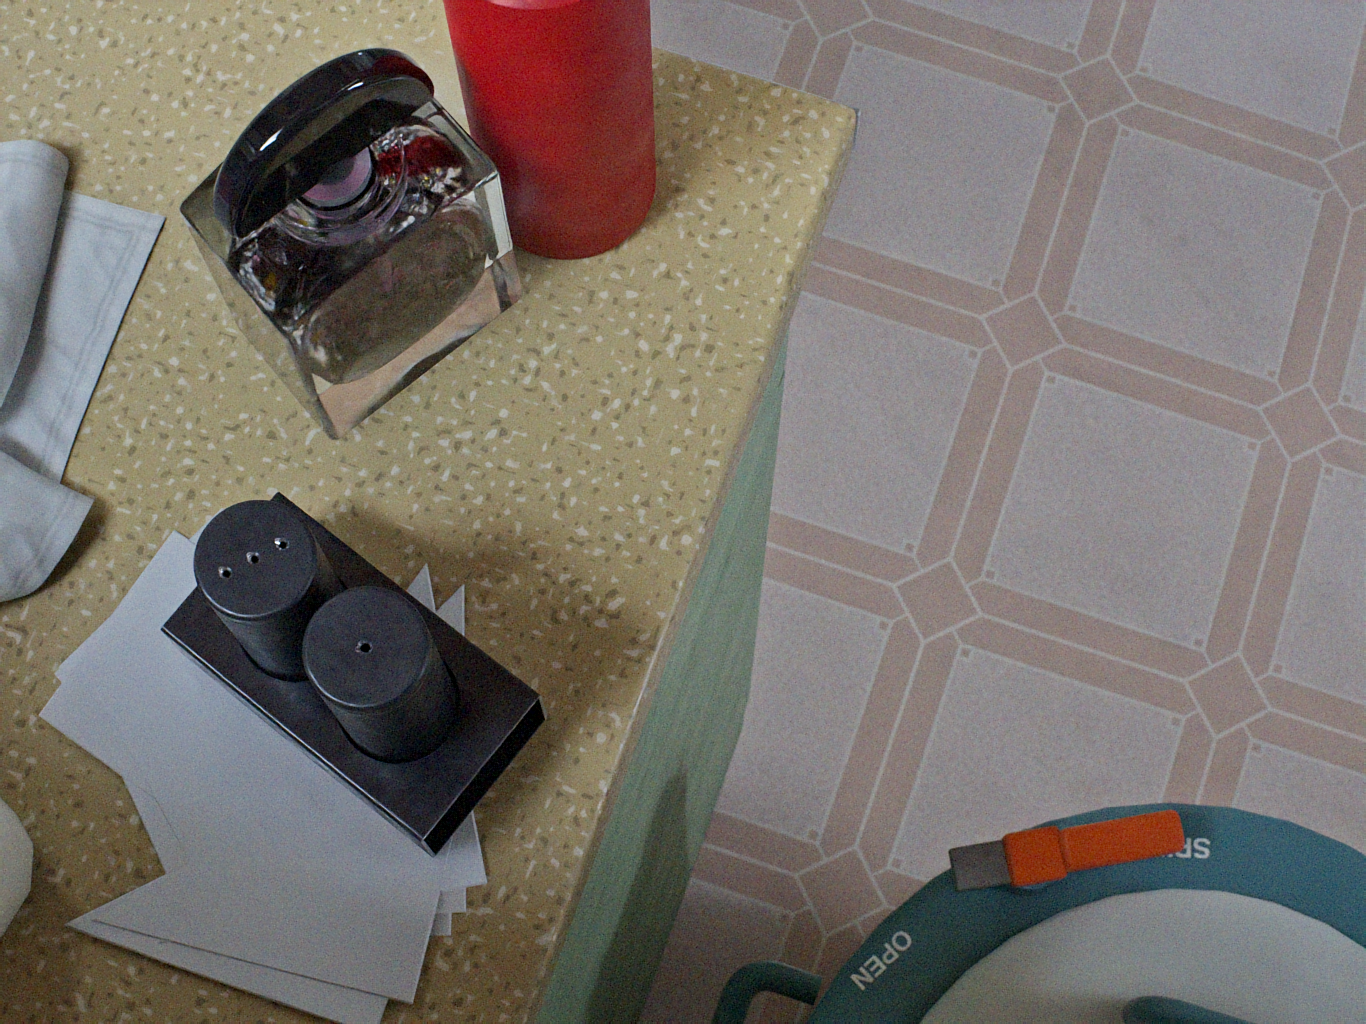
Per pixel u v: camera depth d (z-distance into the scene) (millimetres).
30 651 619
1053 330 1609
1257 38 1700
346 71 530
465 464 640
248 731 608
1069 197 1648
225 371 650
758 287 661
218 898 591
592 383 650
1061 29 1700
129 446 642
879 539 1551
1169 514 1558
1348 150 1665
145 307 658
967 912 869
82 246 663
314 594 535
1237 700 1510
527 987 587
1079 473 1569
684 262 664
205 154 676
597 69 556
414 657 521
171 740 606
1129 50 1694
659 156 676
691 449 642
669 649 643
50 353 650
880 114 1671
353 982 583
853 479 1567
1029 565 1544
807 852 1471
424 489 638
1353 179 1656
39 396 645
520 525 634
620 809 745
